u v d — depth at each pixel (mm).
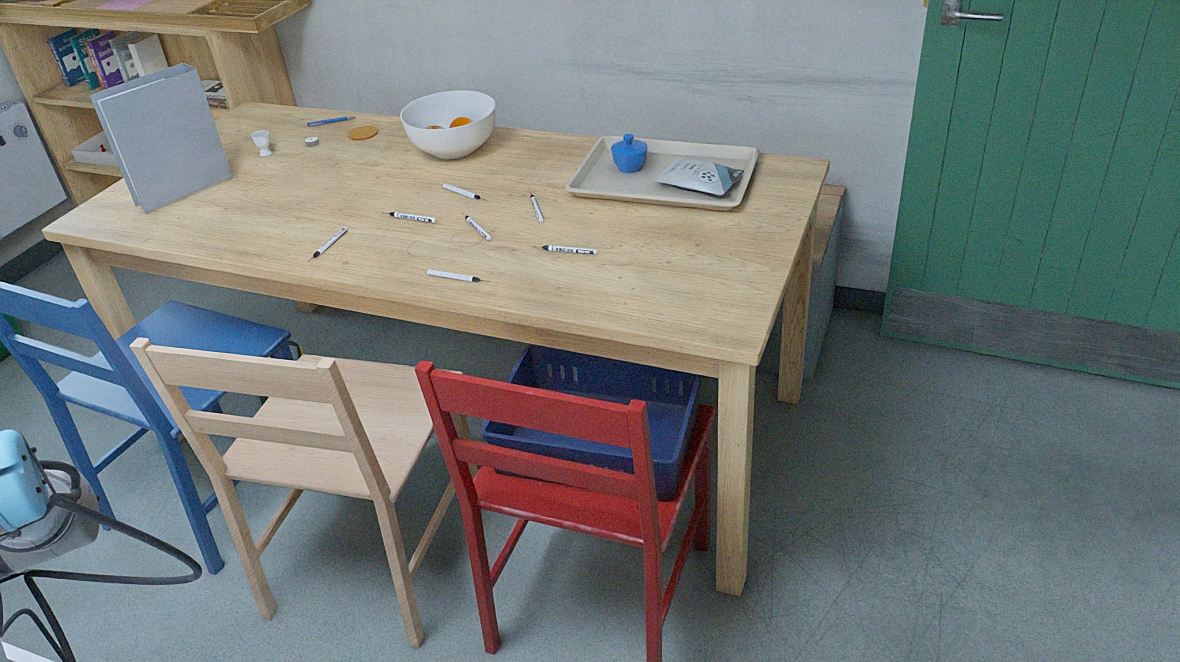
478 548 1878
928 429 2531
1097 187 2346
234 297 3322
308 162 2458
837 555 2210
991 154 2405
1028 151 2362
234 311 3249
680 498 1800
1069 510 2268
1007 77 2279
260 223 2203
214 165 2363
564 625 2107
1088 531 2213
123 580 775
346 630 2138
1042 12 2164
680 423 1964
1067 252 2476
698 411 1998
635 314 1795
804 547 2237
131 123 2176
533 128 3038
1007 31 2218
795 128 2705
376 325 3118
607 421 1483
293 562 2312
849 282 2944
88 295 2385
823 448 2501
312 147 2533
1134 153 2263
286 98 3290
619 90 2841
